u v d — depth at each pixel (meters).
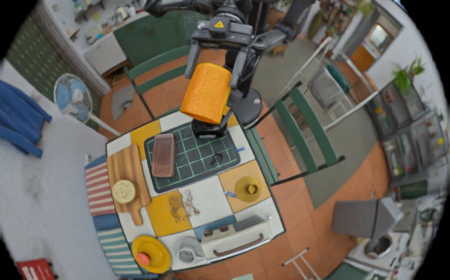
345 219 0.841
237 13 0.161
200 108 0.217
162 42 1.310
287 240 1.008
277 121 1.357
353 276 0.457
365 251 0.604
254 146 0.803
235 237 0.316
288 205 1.112
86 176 0.664
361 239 0.772
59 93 0.295
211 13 0.210
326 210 1.075
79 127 0.812
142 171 0.471
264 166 0.768
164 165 0.450
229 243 0.311
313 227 1.031
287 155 1.253
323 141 0.480
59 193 0.433
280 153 1.259
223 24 0.160
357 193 1.103
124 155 0.484
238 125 0.544
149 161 0.494
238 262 0.956
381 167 1.194
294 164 1.227
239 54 0.201
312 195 1.128
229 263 0.954
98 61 1.011
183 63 1.623
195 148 0.511
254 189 0.425
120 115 1.370
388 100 0.875
